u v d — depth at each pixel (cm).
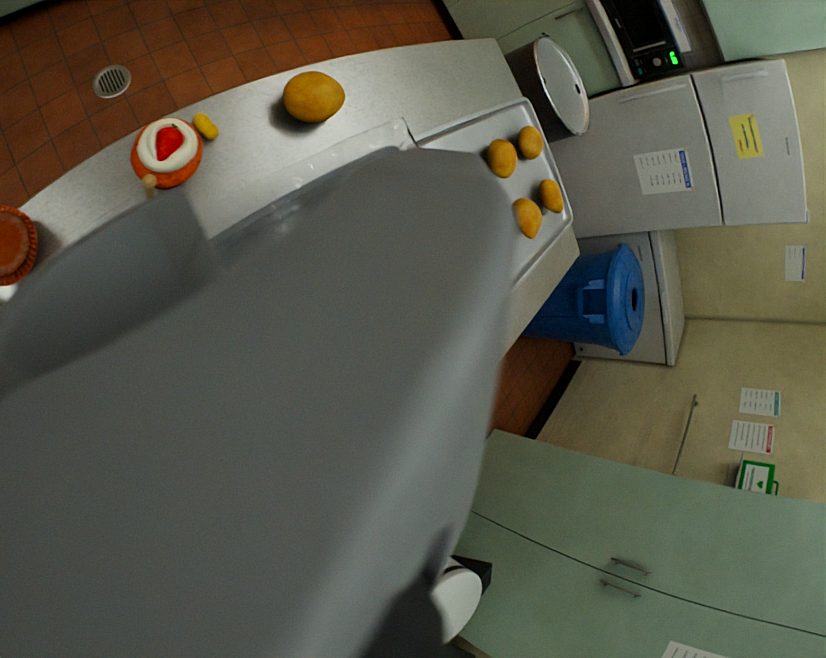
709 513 98.4
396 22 149.7
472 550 139.6
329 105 37.4
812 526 65.2
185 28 87.3
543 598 107.3
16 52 46.2
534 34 144.0
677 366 213.6
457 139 57.2
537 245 74.3
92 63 68.0
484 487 166.7
